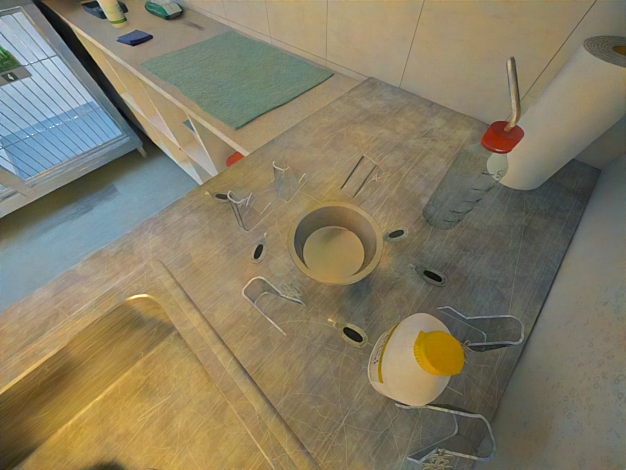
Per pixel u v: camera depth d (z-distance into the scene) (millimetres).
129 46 947
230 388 305
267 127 647
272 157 539
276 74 794
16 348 338
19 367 323
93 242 1488
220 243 422
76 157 1555
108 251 418
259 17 892
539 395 255
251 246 418
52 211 1627
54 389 367
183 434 414
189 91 745
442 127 584
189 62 854
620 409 184
